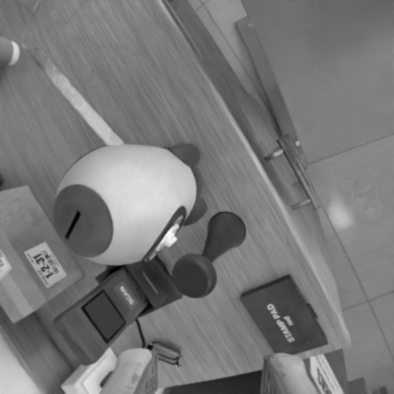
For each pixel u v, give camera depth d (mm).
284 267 385
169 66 375
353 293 1229
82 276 517
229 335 443
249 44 1129
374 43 304
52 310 592
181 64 369
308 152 363
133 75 396
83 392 452
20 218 472
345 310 1260
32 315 608
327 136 350
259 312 397
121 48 392
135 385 71
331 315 377
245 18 1107
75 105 441
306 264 373
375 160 1078
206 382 777
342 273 1228
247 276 408
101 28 395
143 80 392
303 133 360
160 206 255
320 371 796
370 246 1159
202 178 396
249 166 370
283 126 1163
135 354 86
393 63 302
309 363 747
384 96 315
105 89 417
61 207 227
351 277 1217
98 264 504
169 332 485
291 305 377
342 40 316
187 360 487
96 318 336
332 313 376
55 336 615
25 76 467
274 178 459
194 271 260
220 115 367
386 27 294
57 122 463
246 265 404
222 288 427
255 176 370
